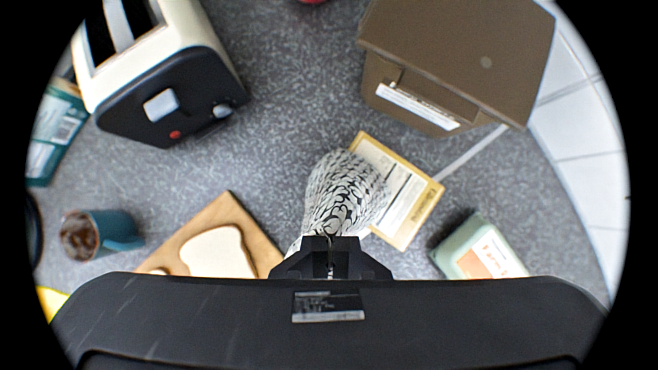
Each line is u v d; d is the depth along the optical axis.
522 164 0.442
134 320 0.076
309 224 0.223
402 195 0.405
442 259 0.390
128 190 0.433
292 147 0.436
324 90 0.436
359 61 0.436
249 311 0.082
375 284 0.095
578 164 0.391
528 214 0.443
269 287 0.092
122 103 0.257
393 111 0.404
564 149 0.402
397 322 0.079
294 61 0.435
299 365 0.066
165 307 0.082
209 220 0.420
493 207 0.442
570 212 0.444
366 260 0.121
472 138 0.440
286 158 0.436
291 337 0.074
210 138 0.434
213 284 0.093
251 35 0.433
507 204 0.442
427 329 0.076
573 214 0.444
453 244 0.388
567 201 0.444
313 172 0.366
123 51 0.247
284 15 0.433
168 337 0.072
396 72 0.289
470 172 0.441
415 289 0.091
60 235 0.342
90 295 0.084
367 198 0.240
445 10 0.254
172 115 0.334
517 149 0.441
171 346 0.069
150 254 0.435
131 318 0.077
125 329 0.073
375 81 0.337
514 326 0.075
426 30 0.254
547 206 0.443
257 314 0.081
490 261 0.372
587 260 0.446
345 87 0.436
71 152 0.431
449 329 0.075
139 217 0.434
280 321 0.079
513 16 0.255
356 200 0.209
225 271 0.408
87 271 0.434
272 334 0.075
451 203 0.441
